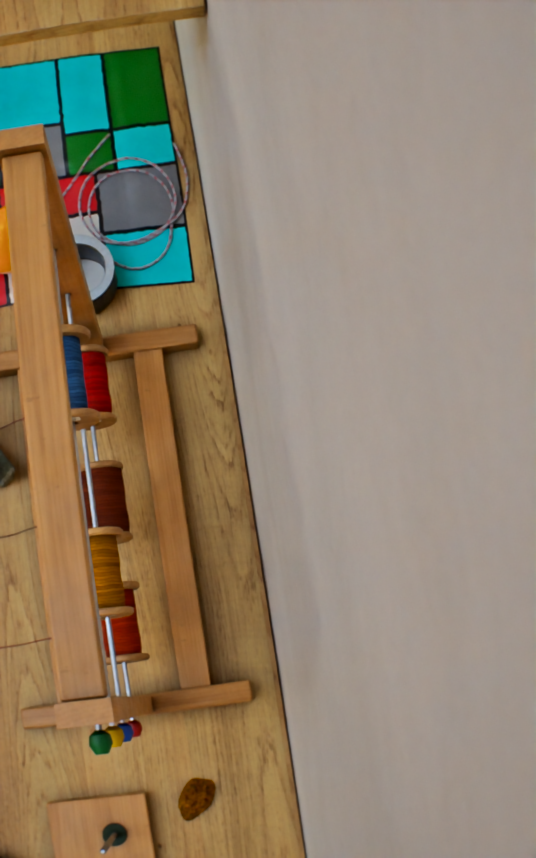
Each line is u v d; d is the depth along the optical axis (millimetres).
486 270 306
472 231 313
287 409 887
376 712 617
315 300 649
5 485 1464
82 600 827
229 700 1362
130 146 1603
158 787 1360
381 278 453
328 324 613
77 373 1098
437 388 385
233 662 1405
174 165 1594
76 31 1063
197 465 1476
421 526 441
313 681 967
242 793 1357
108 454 1482
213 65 1095
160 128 1613
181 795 1353
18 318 889
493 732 356
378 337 478
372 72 405
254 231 943
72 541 839
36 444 860
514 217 273
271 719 1383
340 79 469
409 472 451
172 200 1576
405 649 506
